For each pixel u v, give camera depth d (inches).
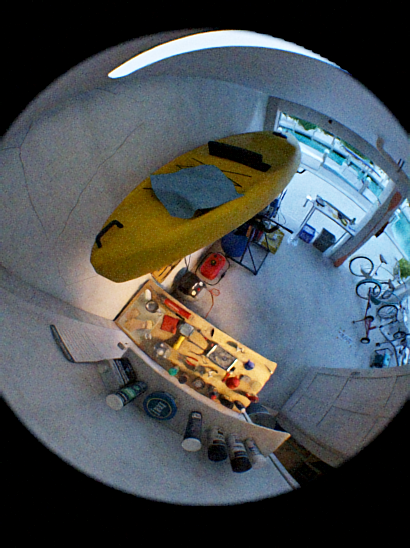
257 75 10.70
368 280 71.25
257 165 28.55
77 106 7.31
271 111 49.70
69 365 13.32
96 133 15.01
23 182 8.34
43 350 10.40
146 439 9.67
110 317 50.49
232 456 8.18
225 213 21.17
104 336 33.98
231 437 13.16
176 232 18.73
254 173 27.87
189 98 22.39
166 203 25.60
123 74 4.69
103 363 14.72
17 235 11.44
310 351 73.09
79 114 9.06
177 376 43.46
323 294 90.25
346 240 80.60
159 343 47.13
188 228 19.21
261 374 43.26
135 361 20.59
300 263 101.71
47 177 12.49
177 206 25.19
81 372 14.42
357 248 77.96
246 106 38.75
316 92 8.40
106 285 41.55
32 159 7.52
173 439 12.29
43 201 14.26
